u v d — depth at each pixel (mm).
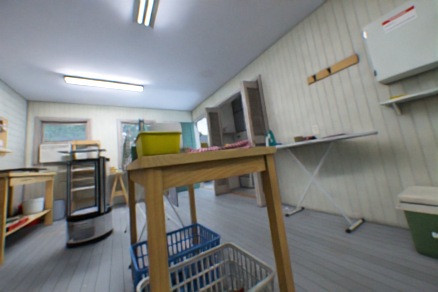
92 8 1637
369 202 1571
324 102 1885
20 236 2322
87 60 2372
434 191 1110
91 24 1810
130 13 1735
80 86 3040
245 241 1471
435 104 1232
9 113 2743
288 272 635
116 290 1049
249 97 2734
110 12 1699
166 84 3338
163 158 457
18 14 1612
